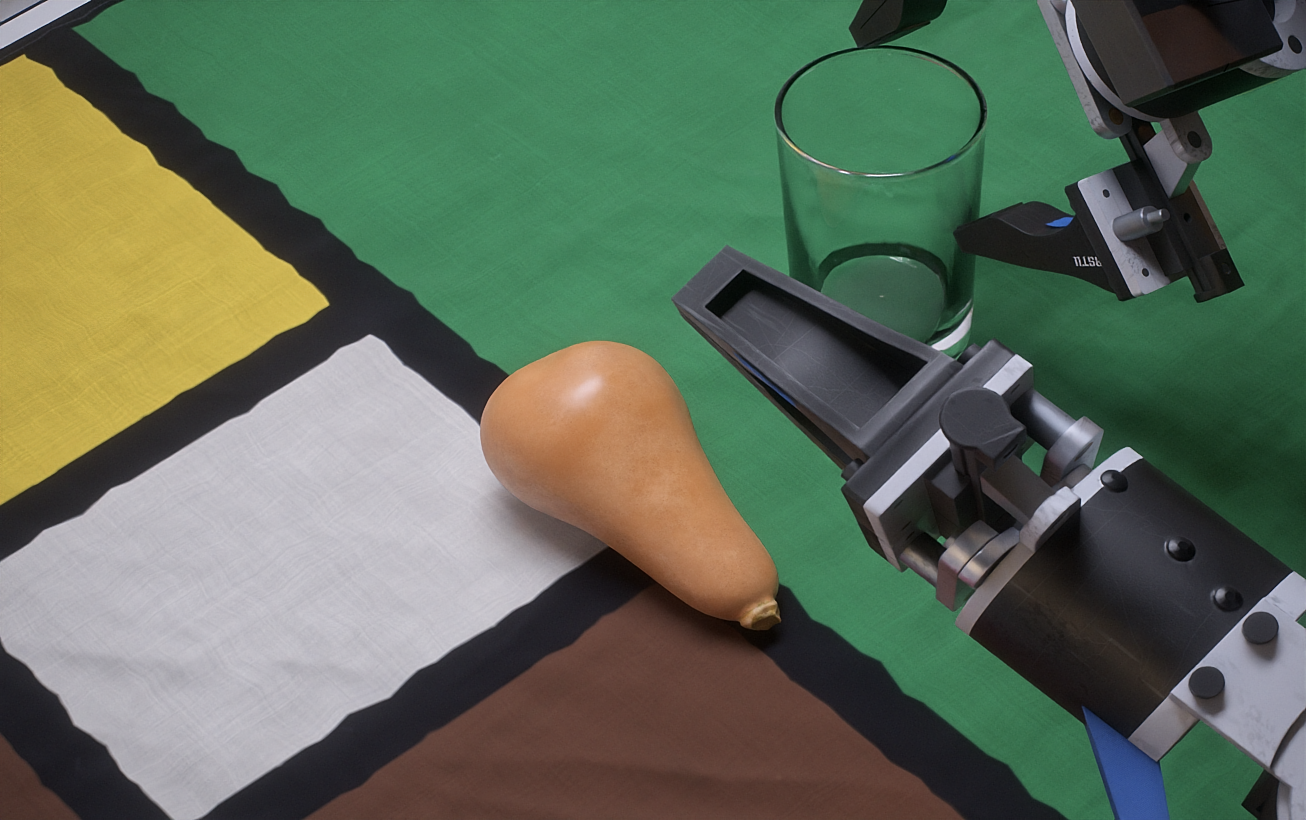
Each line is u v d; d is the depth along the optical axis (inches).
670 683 31.94
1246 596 19.98
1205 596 19.93
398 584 33.21
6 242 37.82
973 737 31.07
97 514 34.28
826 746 31.19
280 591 33.25
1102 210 29.71
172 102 39.59
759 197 37.35
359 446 34.77
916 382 20.05
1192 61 24.98
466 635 32.62
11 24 41.22
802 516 33.51
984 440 18.05
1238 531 20.70
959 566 20.31
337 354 35.89
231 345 36.14
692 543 31.65
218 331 36.33
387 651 32.53
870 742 31.18
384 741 31.64
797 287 21.27
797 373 21.25
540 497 32.22
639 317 35.97
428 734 31.67
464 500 34.05
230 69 39.99
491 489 34.14
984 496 20.48
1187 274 30.07
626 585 32.97
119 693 32.34
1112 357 34.94
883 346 20.77
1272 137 37.54
